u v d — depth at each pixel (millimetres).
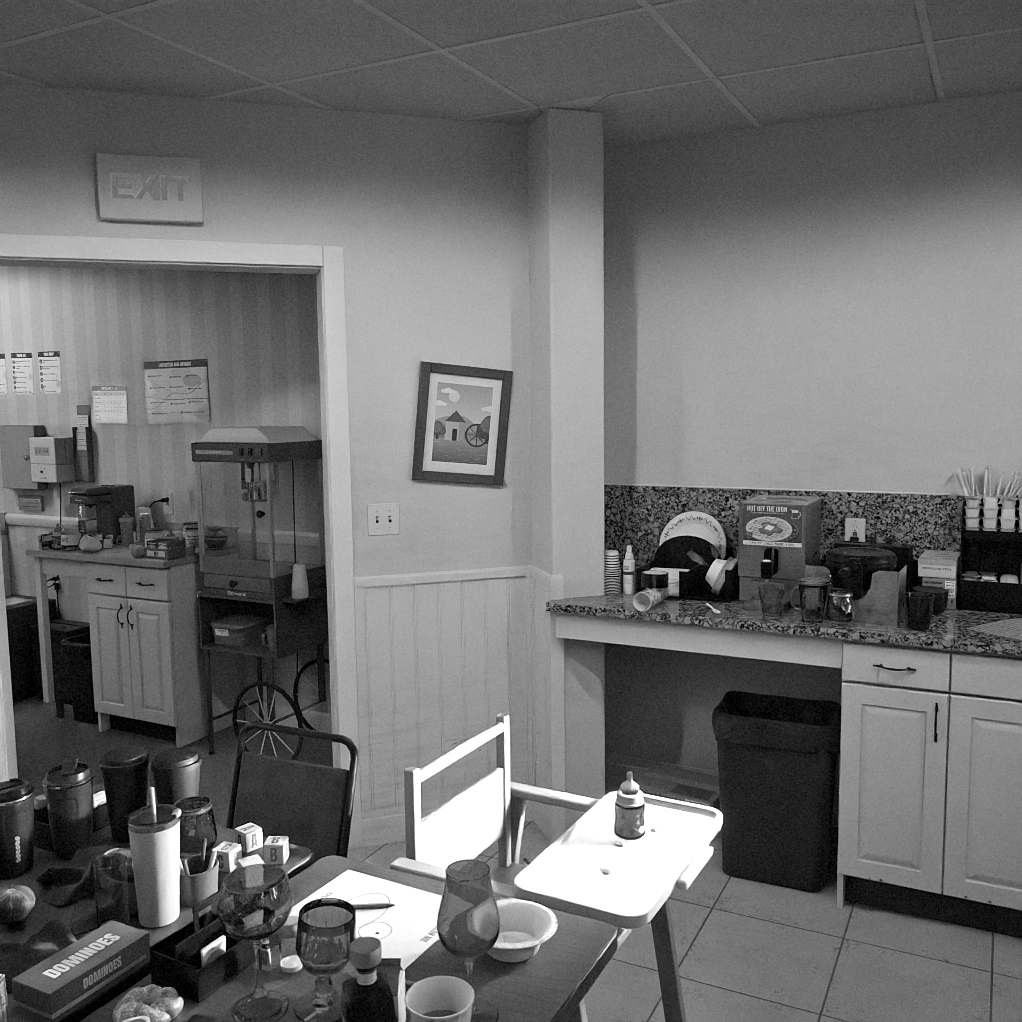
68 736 4733
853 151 3372
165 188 3062
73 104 2998
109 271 5066
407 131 3324
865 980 2677
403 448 3430
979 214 3217
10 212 2974
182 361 4894
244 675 4927
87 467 5240
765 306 3563
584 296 3355
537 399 3489
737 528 3676
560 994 1418
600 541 3467
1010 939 2869
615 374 3855
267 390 4668
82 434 5251
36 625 5304
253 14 2439
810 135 3431
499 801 2194
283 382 4619
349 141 3267
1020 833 2777
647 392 3802
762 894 3147
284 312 4573
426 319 3410
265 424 4695
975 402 3280
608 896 1714
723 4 2414
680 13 2468
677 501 3773
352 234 3301
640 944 2868
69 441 5289
